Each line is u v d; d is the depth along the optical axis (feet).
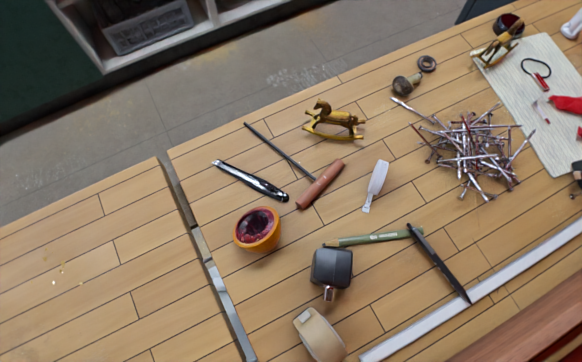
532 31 2.016
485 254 1.532
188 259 1.549
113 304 1.481
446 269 1.455
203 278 1.517
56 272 1.534
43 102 4.851
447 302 1.460
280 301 1.475
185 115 5.291
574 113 1.767
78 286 1.510
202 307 1.472
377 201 1.633
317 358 1.231
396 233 1.551
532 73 1.726
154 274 1.526
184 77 5.559
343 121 1.627
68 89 4.880
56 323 1.453
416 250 1.545
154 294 1.495
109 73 5.239
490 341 1.302
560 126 1.755
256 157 1.727
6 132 5.197
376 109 1.819
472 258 1.526
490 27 2.027
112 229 1.605
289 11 5.910
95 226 1.611
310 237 1.575
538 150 1.705
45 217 1.631
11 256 1.563
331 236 1.575
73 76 4.736
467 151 1.693
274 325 1.440
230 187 1.671
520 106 1.802
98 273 1.530
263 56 5.687
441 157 1.683
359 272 1.514
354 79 1.892
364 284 1.495
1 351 1.411
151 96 5.433
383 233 1.552
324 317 1.449
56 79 4.639
